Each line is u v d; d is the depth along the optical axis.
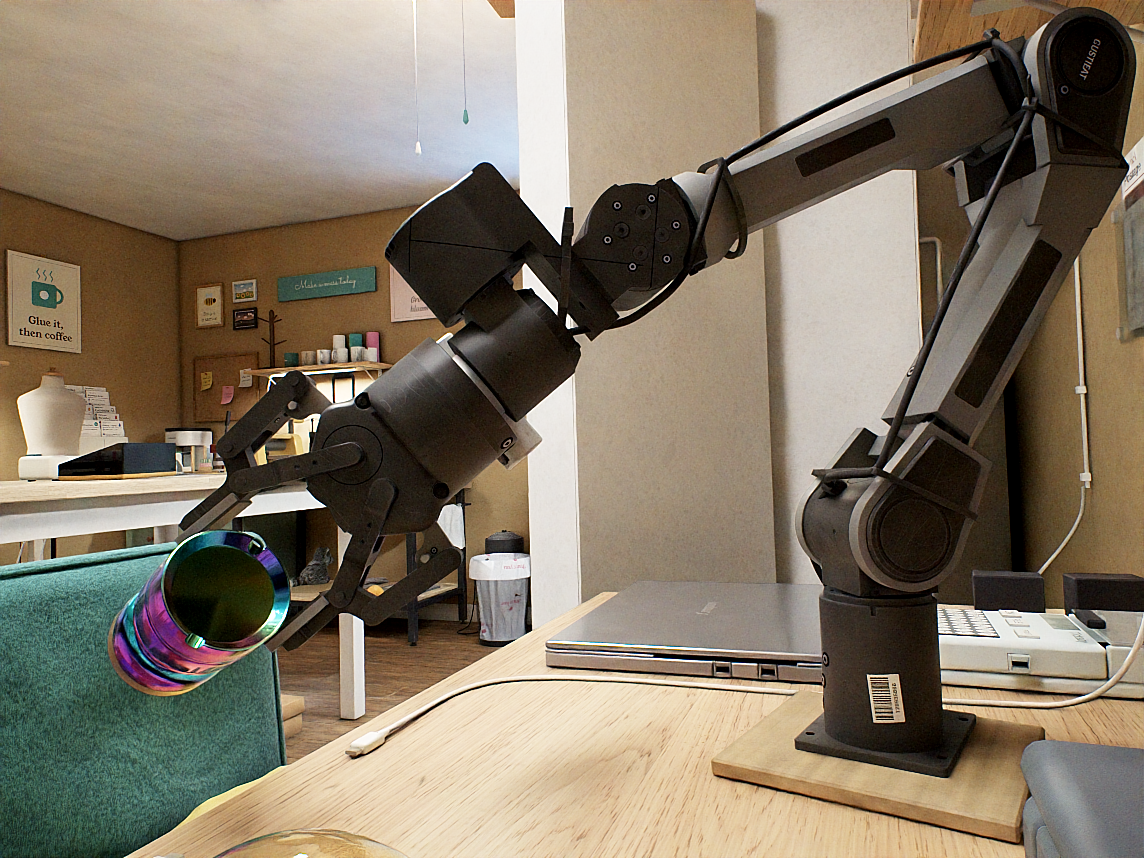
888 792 0.397
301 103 3.364
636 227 0.420
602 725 0.532
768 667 0.620
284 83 3.185
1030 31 0.730
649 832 0.381
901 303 1.419
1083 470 1.237
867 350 1.437
